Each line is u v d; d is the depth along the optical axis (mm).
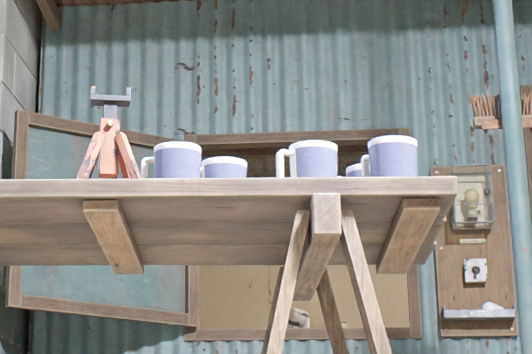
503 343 5327
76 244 2613
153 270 5493
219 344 5494
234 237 2537
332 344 2668
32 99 5983
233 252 2663
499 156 5594
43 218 2413
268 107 5809
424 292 5437
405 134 5670
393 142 2309
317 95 5804
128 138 5584
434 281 5462
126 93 2726
